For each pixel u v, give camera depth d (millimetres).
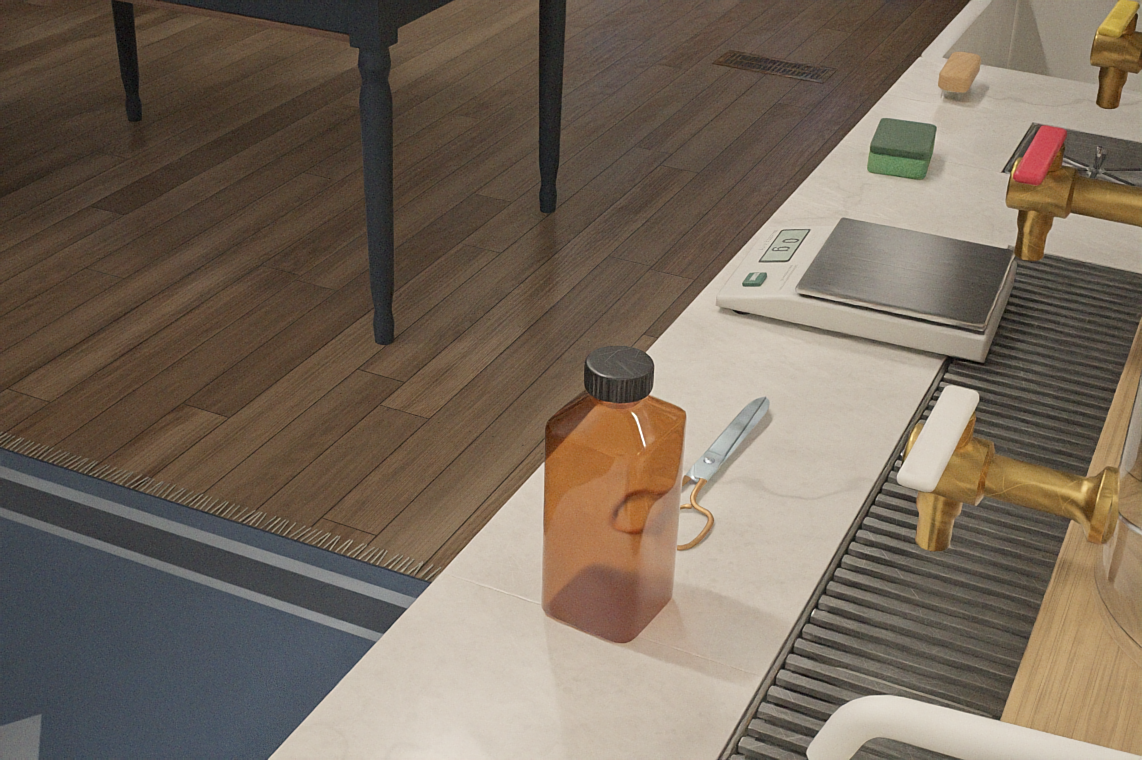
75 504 2588
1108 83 984
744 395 1189
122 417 2836
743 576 992
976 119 1730
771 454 1118
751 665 917
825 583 990
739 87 4483
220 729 2135
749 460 1110
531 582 981
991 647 938
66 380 2945
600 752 851
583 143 4068
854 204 1513
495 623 945
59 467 2684
